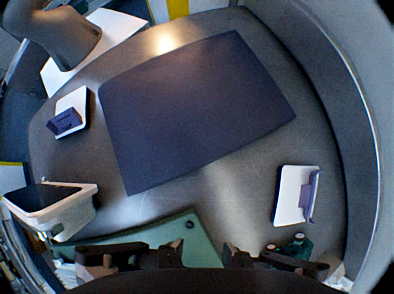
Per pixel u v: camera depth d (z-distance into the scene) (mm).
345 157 172
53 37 214
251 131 219
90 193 194
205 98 219
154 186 220
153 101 223
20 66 597
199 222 192
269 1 187
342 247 184
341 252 181
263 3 206
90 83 253
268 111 221
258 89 225
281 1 161
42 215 88
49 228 100
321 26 111
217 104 219
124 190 229
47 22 153
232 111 218
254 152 227
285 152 225
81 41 310
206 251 185
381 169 84
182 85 223
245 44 239
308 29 136
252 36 251
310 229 205
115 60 256
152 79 229
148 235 191
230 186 223
